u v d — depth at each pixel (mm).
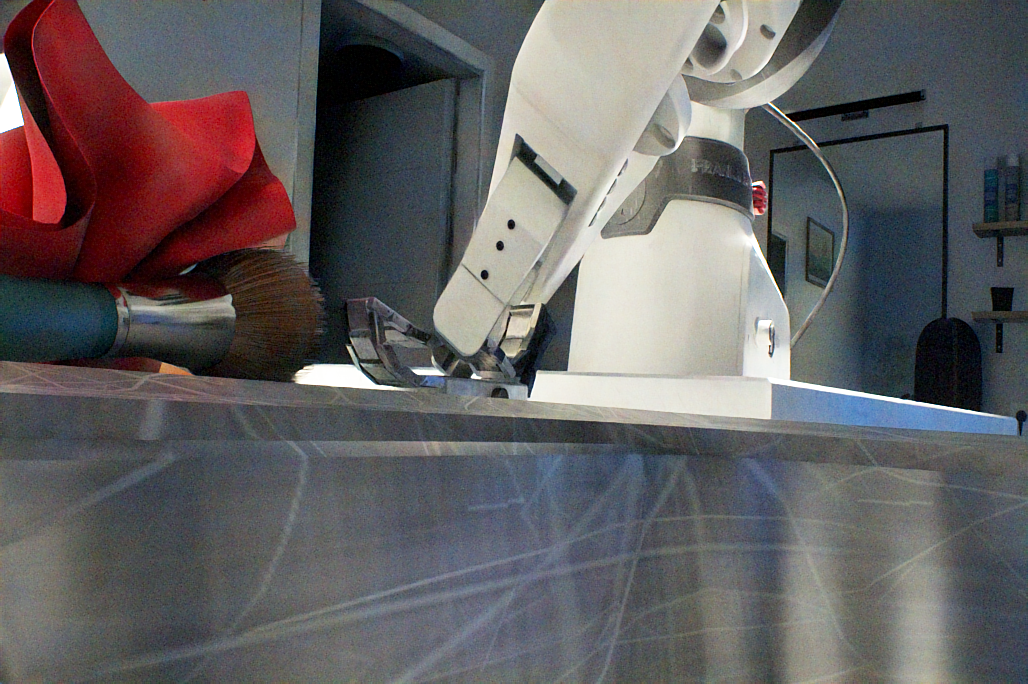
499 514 86
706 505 119
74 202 208
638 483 109
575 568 97
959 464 125
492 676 84
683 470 116
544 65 208
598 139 209
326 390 102
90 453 54
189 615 59
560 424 100
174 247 239
